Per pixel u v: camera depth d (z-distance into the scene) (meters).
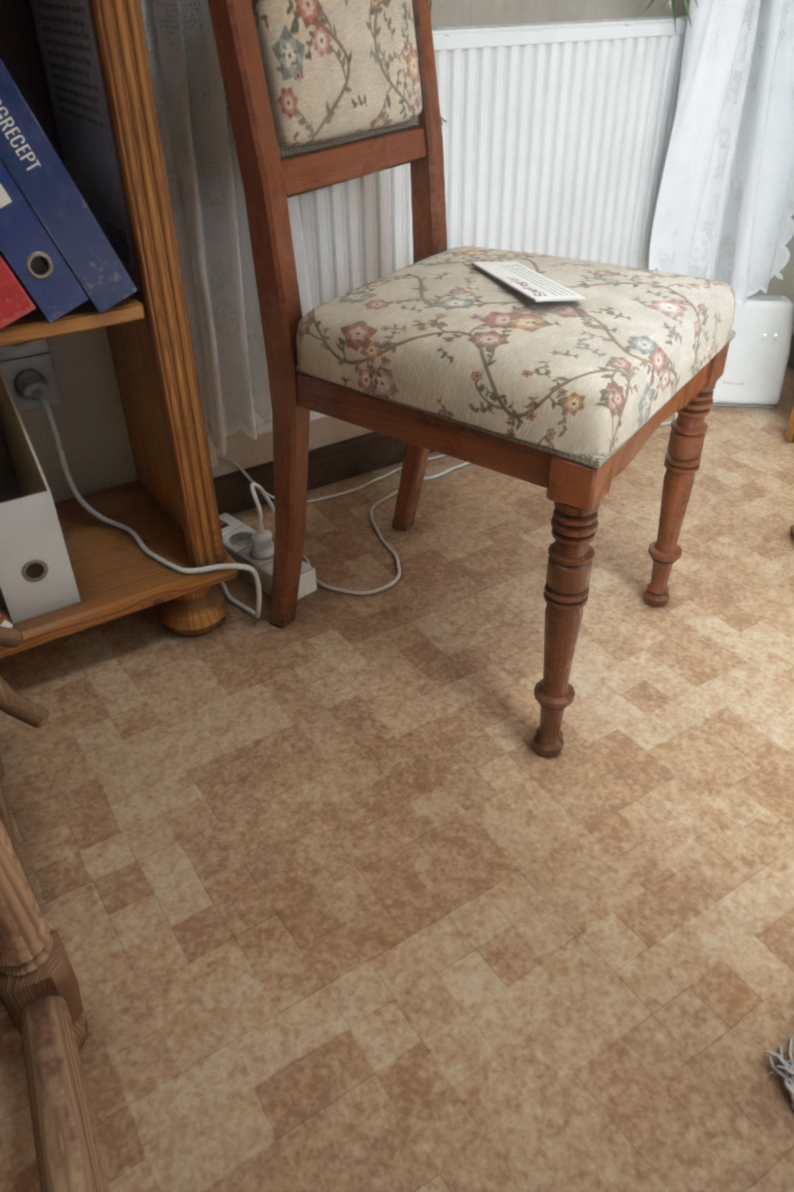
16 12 0.974
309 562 1.337
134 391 1.184
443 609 1.247
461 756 1.017
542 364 0.789
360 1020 0.764
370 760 1.012
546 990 0.785
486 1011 0.770
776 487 1.528
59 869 0.893
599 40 1.324
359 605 1.256
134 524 1.223
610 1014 0.767
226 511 1.453
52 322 0.891
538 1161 0.674
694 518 1.445
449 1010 0.771
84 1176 0.570
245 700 1.096
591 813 0.948
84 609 1.063
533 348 0.811
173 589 1.109
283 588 1.164
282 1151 0.680
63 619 1.049
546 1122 0.696
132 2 0.790
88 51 0.848
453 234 1.346
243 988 0.789
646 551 1.365
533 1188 0.659
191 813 0.951
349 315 0.900
